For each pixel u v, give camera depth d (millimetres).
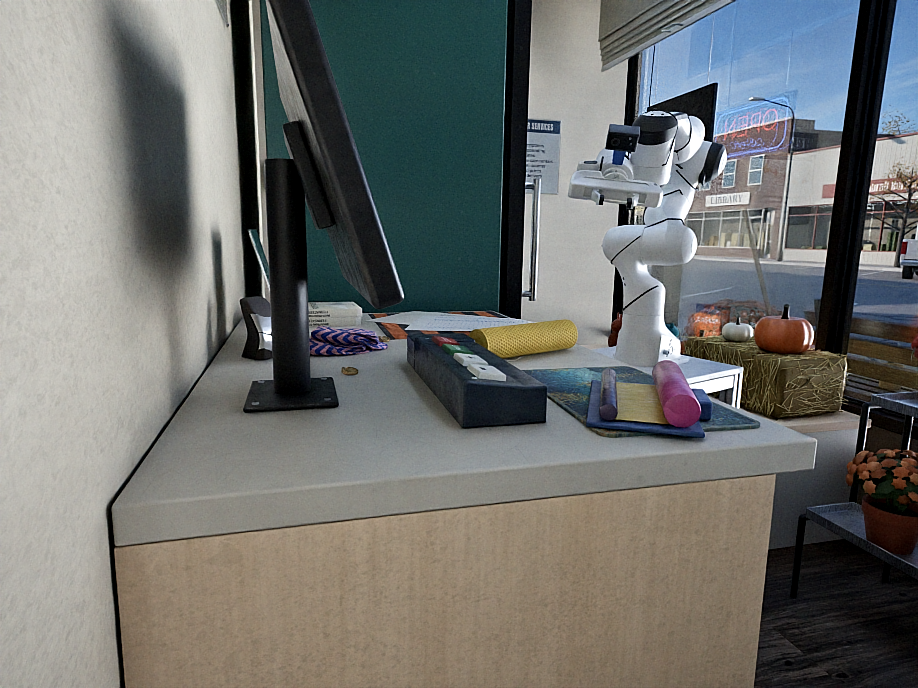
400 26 1401
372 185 1446
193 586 430
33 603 299
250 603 443
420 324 1231
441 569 481
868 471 1563
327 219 607
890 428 1991
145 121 546
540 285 3568
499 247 1559
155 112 585
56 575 326
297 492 438
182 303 683
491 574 494
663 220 1573
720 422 598
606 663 542
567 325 966
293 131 584
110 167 439
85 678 364
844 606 1764
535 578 506
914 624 1691
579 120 3455
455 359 676
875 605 1773
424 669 492
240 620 443
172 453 502
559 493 498
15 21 300
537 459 499
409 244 1494
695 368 1590
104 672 397
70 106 367
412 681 491
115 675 419
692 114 2687
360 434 555
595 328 3717
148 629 426
